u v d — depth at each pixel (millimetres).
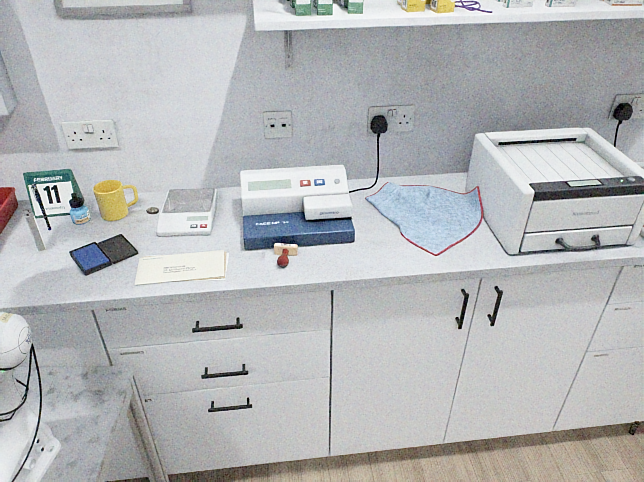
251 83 1531
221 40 1452
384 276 1341
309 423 1690
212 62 1484
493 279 1417
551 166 1452
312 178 1498
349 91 1581
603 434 1990
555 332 1575
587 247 1355
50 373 1328
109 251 1422
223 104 1558
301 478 1852
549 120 1719
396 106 1617
